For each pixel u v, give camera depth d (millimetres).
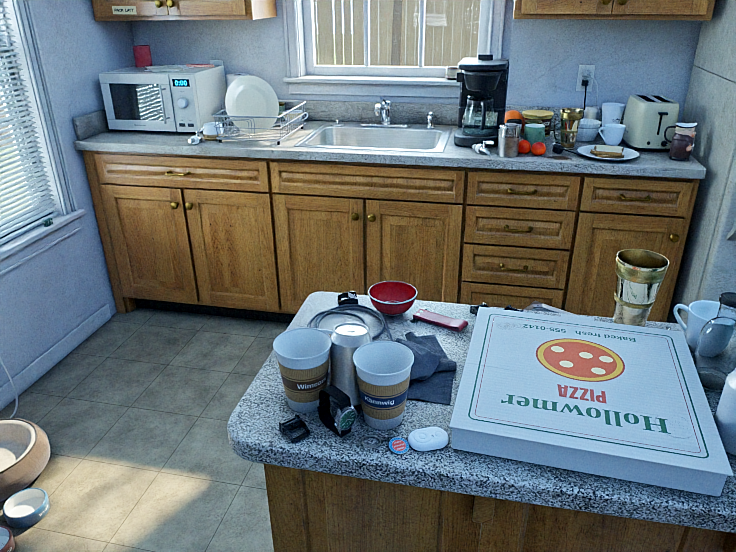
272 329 2940
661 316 2461
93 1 2704
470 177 2382
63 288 2704
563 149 2358
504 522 992
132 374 2606
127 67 2909
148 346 2810
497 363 981
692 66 2576
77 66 2669
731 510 754
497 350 1016
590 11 2285
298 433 897
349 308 1238
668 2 2217
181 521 1878
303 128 2852
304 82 2956
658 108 2317
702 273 2246
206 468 2088
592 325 1087
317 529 1105
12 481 1930
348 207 2550
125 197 2767
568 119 2358
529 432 828
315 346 963
